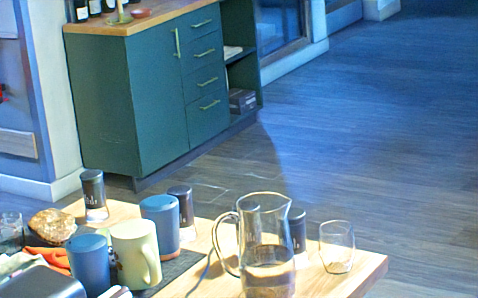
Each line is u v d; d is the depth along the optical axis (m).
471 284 3.712
